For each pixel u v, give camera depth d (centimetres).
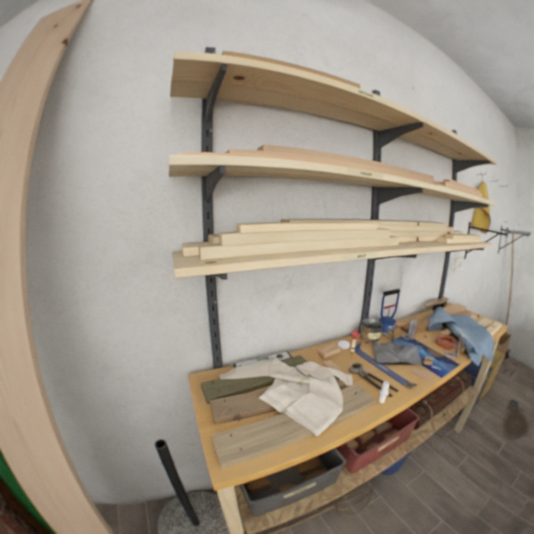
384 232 86.2
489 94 128.6
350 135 92.2
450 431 136.7
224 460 51.0
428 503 89.9
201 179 73.9
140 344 79.2
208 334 88.6
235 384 79.2
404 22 86.6
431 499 91.8
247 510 71.5
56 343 66.1
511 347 204.0
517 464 85.9
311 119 84.1
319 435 61.1
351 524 88.8
